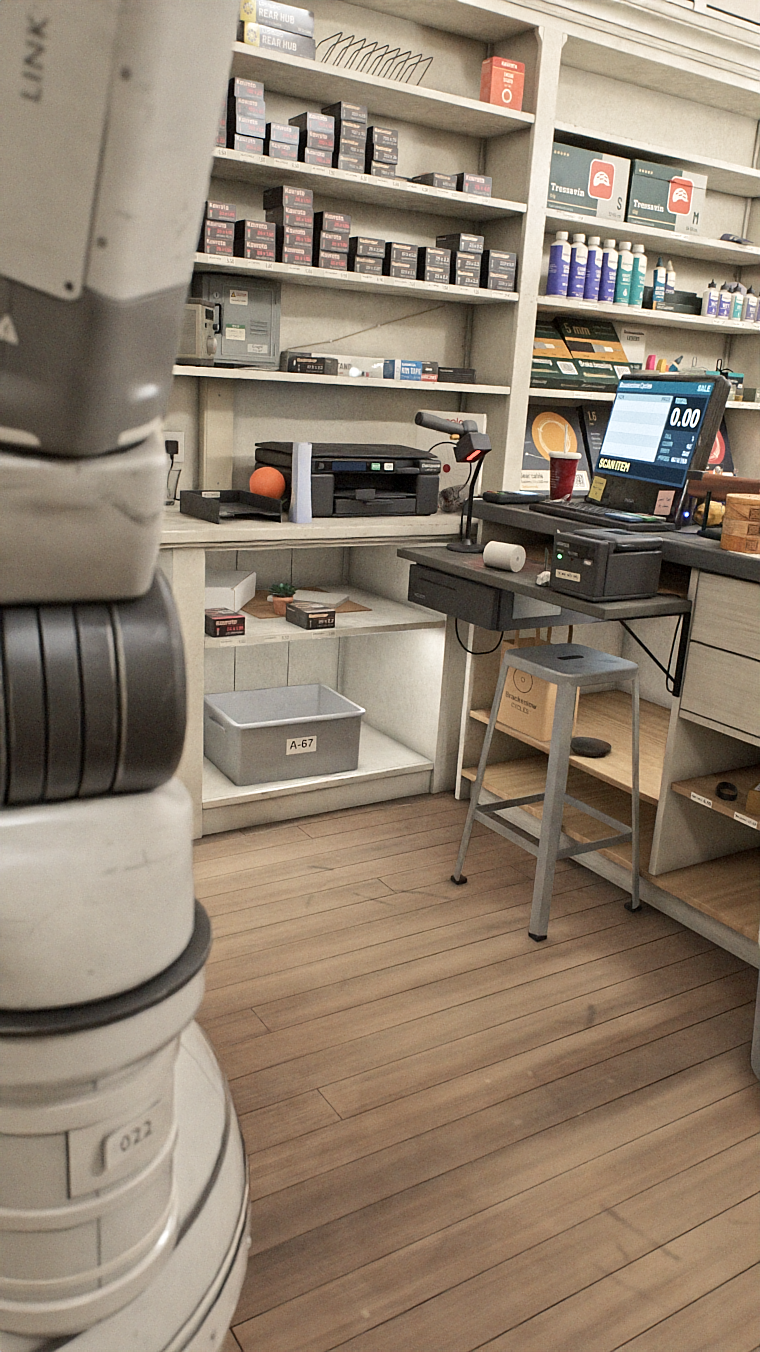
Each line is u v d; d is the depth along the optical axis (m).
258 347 2.928
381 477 2.980
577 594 2.167
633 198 3.289
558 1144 1.675
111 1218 0.607
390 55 2.994
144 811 0.572
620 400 2.729
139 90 0.381
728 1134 1.722
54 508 0.471
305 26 2.602
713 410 2.381
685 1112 1.769
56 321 0.425
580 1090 1.809
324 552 3.315
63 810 0.555
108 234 0.406
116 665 0.531
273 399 3.082
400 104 2.888
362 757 3.071
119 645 0.527
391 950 2.220
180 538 2.418
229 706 3.020
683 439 2.450
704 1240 1.500
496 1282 1.408
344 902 2.413
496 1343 1.318
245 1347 1.292
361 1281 1.397
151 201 0.415
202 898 2.395
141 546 0.506
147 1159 0.617
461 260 3.015
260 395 3.057
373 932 2.289
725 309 3.615
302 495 2.642
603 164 3.191
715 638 2.196
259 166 2.635
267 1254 1.431
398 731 3.217
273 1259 1.424
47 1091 0.567
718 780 2.386
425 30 3.031
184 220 0.449
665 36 3.137
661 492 2.501
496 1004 2.048
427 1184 1.575
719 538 2.301
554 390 3.298
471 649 2.930
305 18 2.597
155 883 0.565
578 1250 1.469
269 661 3.313
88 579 0.512
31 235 0.411
